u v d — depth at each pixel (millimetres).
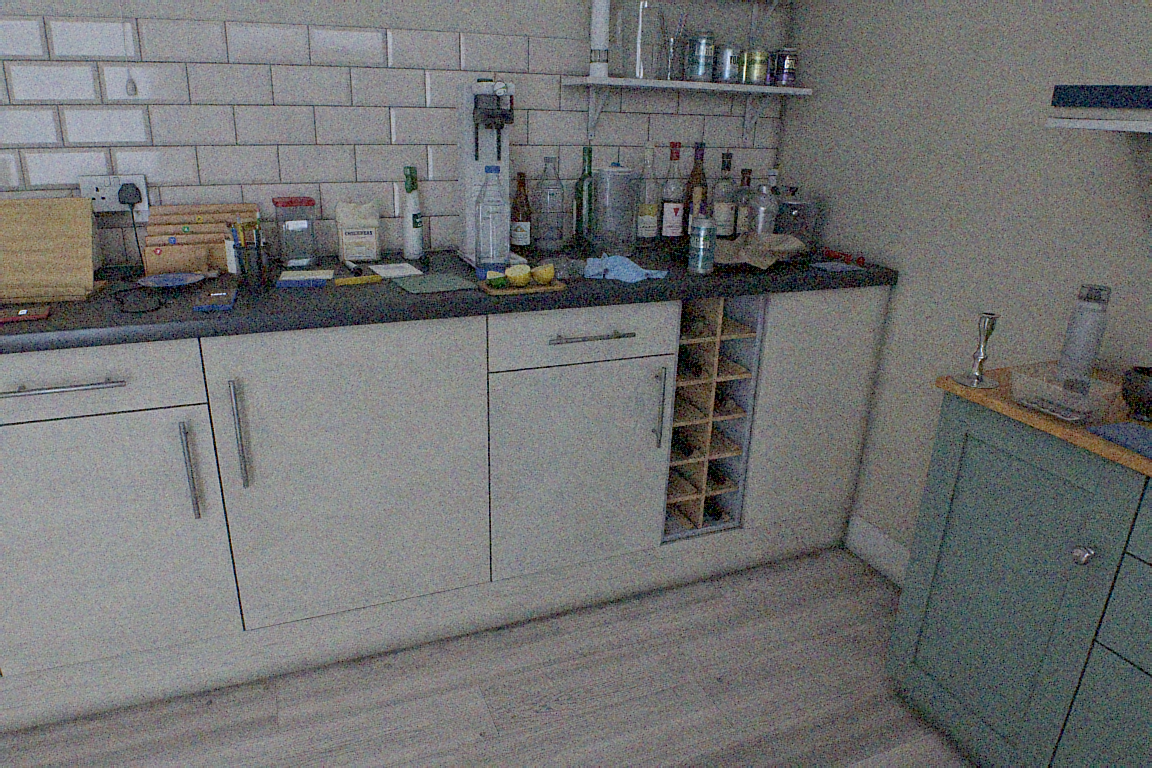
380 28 1950
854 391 2208
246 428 1570
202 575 1636
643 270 1878
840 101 2228
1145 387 1266
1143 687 1183
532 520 1922
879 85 2080
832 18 2216
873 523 2294
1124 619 1205
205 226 1853
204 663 1714
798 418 2157
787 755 1605
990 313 1442
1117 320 1544
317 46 1904
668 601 2123
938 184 1935
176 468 1541
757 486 2183
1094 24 1511
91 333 1381
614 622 2029
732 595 2156
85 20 1697
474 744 1618
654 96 2295
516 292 1692
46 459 1438
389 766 1554
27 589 1502
